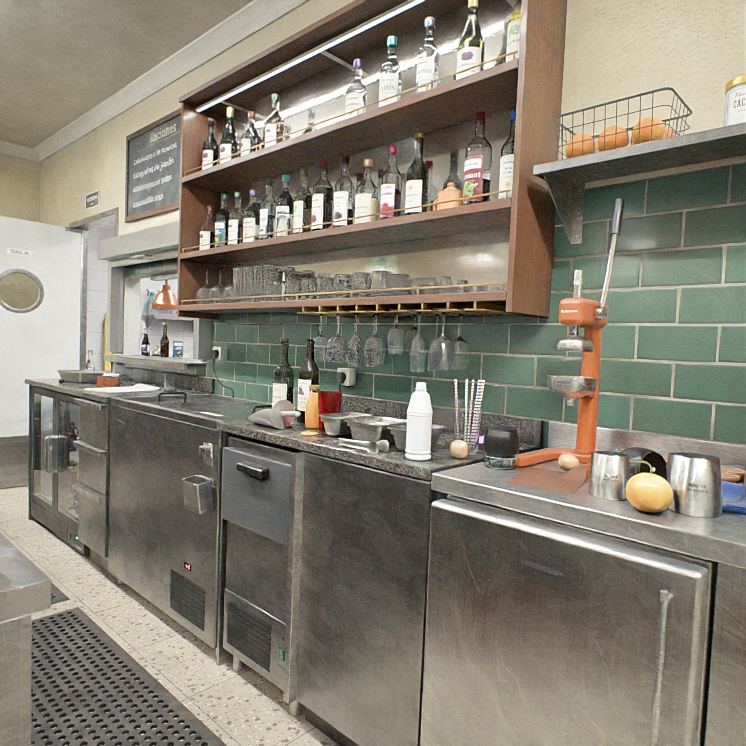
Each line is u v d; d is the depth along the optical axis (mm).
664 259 1525
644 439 1546
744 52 1395
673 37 1504
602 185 1637
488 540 1169
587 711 1030
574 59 1689
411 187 1927
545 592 1083
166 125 3402
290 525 1681
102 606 2485
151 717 1754
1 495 4110
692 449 1465
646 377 1560
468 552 1203
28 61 3362
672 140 1306
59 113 4134
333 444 1639
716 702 935
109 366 5521
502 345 1867
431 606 1273
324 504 1621
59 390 3105
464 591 1211
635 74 1571
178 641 2223
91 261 5402
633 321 1582
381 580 1471
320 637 1639
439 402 2046
